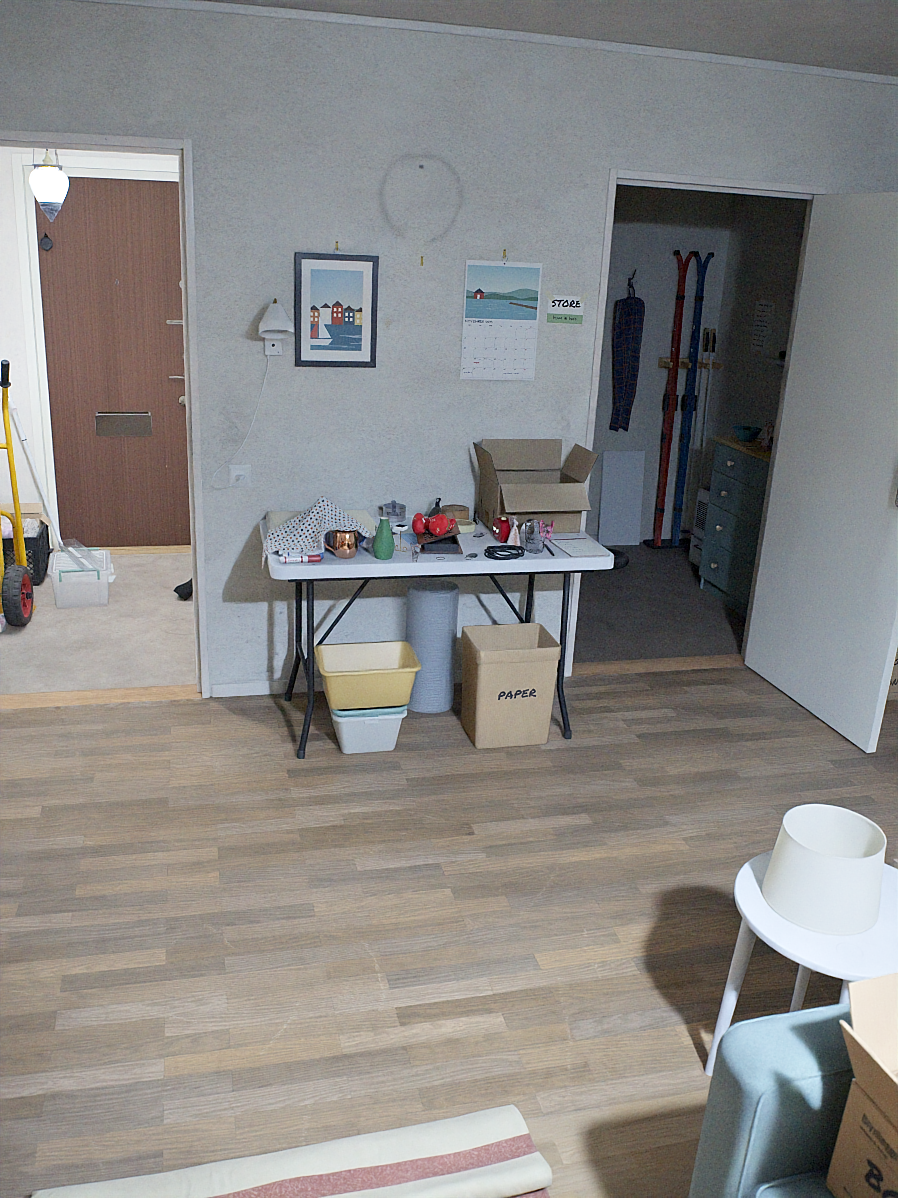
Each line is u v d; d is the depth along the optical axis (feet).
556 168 12.134
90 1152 6.593
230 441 12.302
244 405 12.197
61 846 9.926
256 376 12.116
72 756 11.643
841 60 11.969
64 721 12.462
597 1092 7.312
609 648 15.652
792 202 17.643
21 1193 6.264
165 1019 7.793
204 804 10.810
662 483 20.788
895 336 11.715
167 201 17.481
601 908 9.416
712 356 20.362
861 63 12.057
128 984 8.139
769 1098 4.993
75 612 16.026
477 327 12.533
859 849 7.014
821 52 11.599
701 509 19.625
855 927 6.557
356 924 9.027
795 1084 5.006
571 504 12.309
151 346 18.231
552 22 10.935
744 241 19.251
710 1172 5.419
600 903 9.488
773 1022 5.319
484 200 12.060
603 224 12.501
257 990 8.159
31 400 17.682
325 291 11.918
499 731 12.283
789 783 11.844
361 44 11.158
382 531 11.157
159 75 10.782
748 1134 5.091
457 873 9.844
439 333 12.473
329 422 12.517
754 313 19.032
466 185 11.951
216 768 11.556
